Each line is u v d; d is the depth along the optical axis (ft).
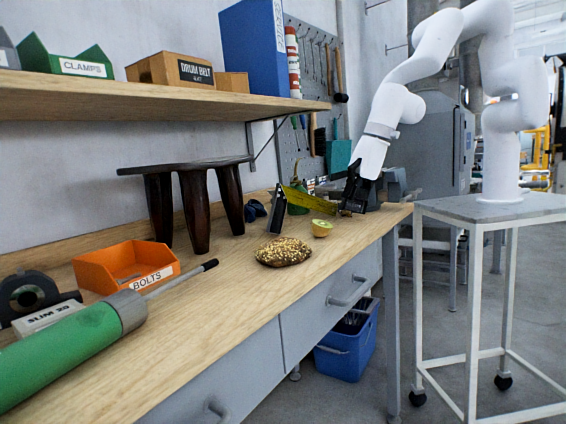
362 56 6.933
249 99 2.647
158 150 3.202
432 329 6.008
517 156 3.106
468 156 6.251
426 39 2.734
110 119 2.699
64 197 2.563
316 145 5.231
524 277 7.655
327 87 5.517
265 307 1.531
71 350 1.115
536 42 28.179
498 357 5.084
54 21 2.448
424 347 5.522
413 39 3.028
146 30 3.035
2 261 2.212
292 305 1.871
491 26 2.788
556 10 22.327
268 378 1.723
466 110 6.317
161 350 1.243
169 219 2.591
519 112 2.831
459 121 5.702
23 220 2.358
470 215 2.901
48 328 1.130
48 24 2.419
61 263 2.500
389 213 3.115
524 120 2.829
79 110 2.139
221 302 1.602
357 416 4.272
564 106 10.896
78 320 1.186
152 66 2.172
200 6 3.511
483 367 4.905
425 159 6.201
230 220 2.811
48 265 2.431
